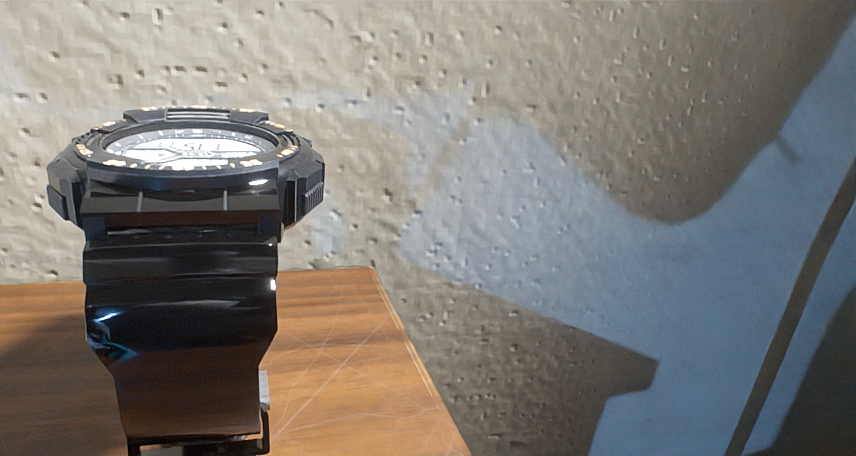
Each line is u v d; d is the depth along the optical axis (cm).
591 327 30.5
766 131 28.9
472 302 27.1
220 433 9.9
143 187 9.2
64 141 18.5
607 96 24.9
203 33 18.7
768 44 26.6
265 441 10.9
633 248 29.1
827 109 29.8
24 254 19.6
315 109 21.0
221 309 9.0
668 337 33.0
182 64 18.8
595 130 25.4
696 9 24.5
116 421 13.0
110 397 13.7
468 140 23.6
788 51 27.2
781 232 32.7
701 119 27.2
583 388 32.4
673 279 31.1
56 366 14.4
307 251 23.3
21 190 18.7
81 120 18.5
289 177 10.7
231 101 19.9
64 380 14.0
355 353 16.7
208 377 9.1
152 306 8.6
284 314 18.1
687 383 35.6
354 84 21.1
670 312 32.2
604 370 32.3
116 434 12.6
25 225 19.2
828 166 31.8
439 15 21.0
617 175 26.8
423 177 23.6
